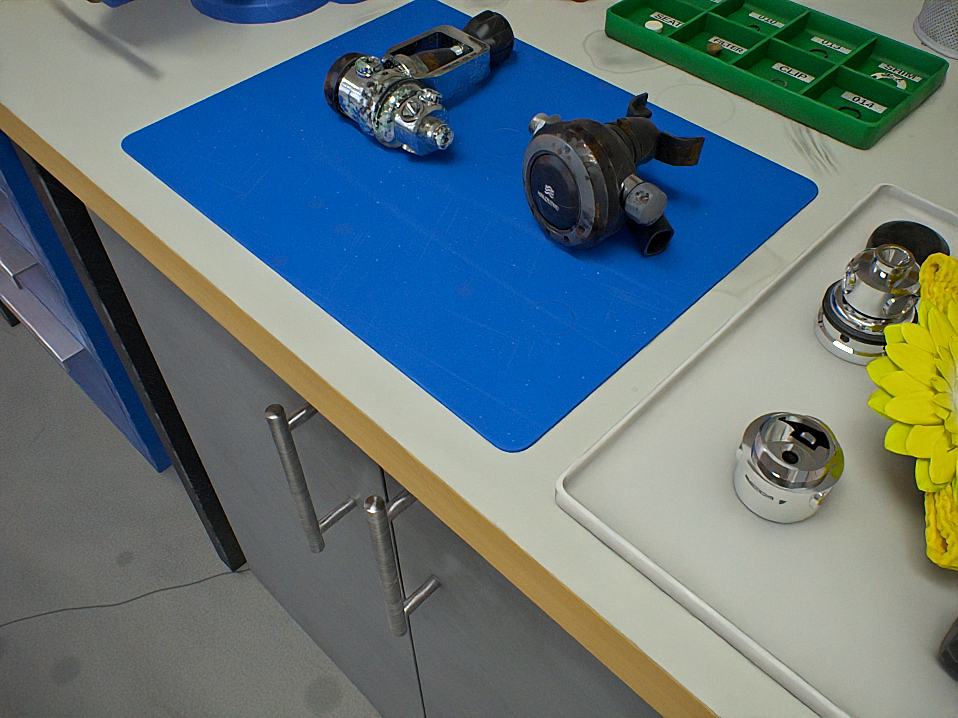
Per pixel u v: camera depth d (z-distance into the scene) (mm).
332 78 544
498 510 380
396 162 544
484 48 578
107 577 1361
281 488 799
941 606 345
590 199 442
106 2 590
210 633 1299
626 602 351
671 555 360
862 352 424
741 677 331
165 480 1480
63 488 1471
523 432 404
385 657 890
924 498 378
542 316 454
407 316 455
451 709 802
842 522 370
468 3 687
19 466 1502
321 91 598
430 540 566
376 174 536
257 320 458
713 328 451
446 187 527
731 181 528
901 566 356
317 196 522
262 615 1318
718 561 358
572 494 380
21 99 600
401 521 588
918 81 599
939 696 321
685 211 510
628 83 608
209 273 482
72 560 1382
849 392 417
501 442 401
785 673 318
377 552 508
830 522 370
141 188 533
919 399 343
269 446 742
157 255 525
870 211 507
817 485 350
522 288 468
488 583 531
